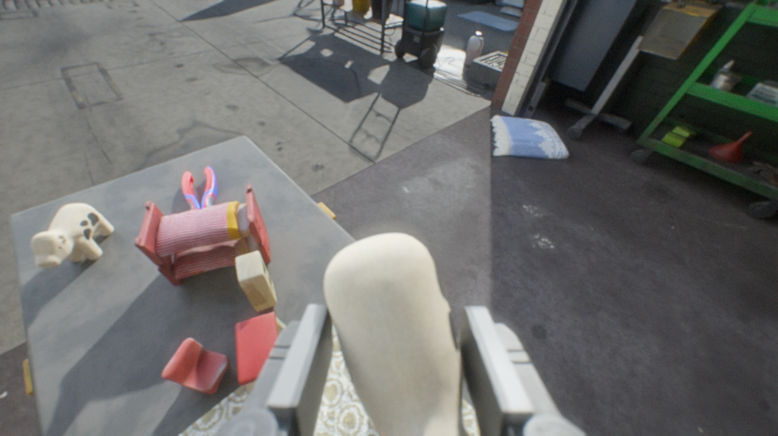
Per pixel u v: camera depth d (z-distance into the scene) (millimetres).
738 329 1195
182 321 350
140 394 298
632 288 1299
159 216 359
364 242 94
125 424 281
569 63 1983
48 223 435
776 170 1620
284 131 1982
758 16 1324
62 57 2563
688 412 980
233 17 3649
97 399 293
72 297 362
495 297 1228
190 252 372
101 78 2341
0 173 1548
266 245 397
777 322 1228
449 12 4480
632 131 2231
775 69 1631
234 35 3208
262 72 2601
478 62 2650
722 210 1698
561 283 1294
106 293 368
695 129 1950
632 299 1261
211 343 335
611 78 2173
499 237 1455
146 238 320
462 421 81
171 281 363
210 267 375
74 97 2114
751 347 1147
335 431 284
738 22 1368
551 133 2034
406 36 2813
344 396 304
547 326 1155
